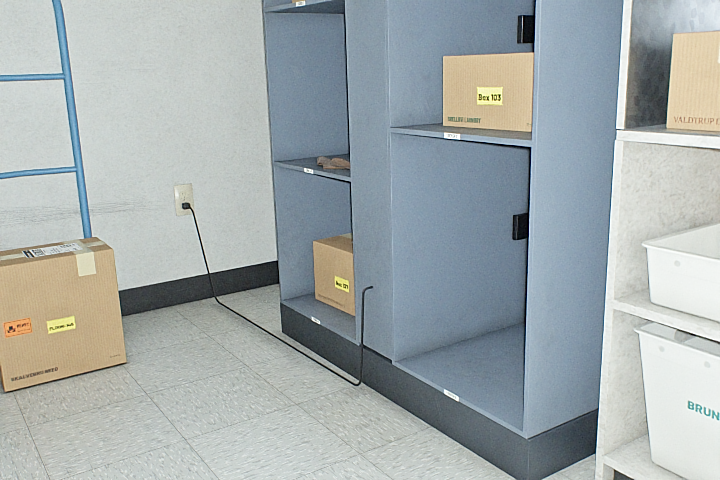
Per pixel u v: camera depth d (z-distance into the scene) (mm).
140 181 2518
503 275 1981
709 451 1258
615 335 1357
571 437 1521
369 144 1752
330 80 2271
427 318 1851
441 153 1771
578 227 1409
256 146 2743
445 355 1845
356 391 1923
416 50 1668
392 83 1648
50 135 2324
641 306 1290
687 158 1378
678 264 1231
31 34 2237
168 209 2595
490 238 1925
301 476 1530
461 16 1723
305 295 2366
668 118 1222
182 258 2661
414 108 1697
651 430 1356
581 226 1414
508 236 1962
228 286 2786
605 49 1353
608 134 1406
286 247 2298
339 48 2267
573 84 1322
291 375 2036
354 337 1986
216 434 1718
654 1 1228
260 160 2763
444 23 1699
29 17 2225
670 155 1345
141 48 2432
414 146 1719
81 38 2320
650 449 1375
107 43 2368
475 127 1581
